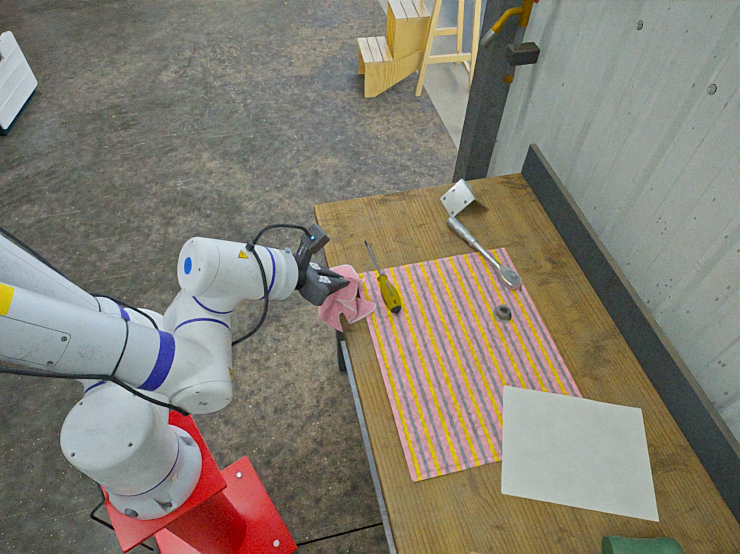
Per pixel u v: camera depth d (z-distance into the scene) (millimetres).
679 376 983
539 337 1127
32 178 2671
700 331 993
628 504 923
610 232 1194
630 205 1121
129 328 768
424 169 2756
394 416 1013
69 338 695
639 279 1145
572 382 1063
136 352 759
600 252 1158
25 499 1724
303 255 960
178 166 2743
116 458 867
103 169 2720
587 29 1166
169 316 957
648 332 1047
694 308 1003
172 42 3505
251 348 2083
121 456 870
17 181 2656
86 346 711
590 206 1275
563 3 1207
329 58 3410
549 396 1042
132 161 2762
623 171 1133
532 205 1381
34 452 1819
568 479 948
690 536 893
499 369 1079
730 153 864
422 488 936
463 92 3195
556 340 1128
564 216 1277
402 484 939
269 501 1719
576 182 1315
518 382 1061
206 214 2532
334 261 1254
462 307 1172
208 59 3383
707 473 957
